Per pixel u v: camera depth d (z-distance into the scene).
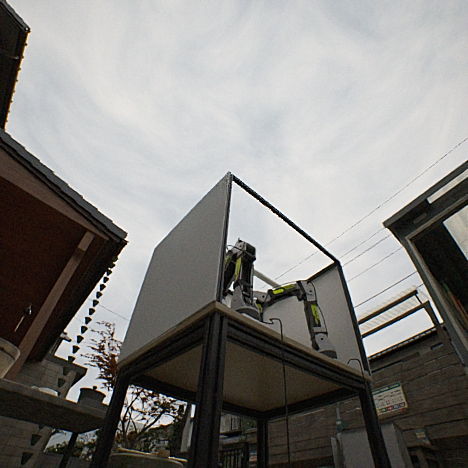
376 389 2.854
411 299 2.919
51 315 4.559
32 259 3.585
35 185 2.904
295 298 1.724
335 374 0.917
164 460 1.231
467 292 2.517
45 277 3.832
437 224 1.868
